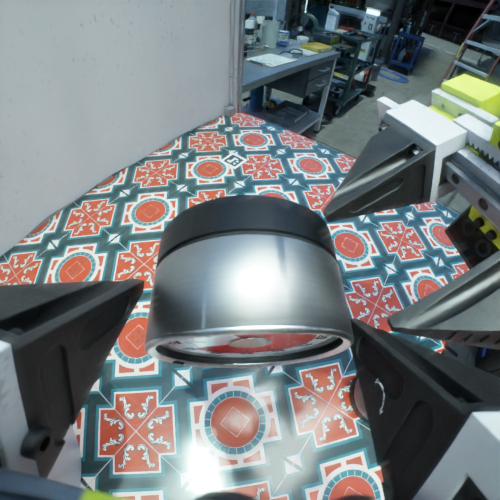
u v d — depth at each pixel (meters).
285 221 0.084
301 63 1.506
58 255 0.441
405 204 0.126
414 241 0.525
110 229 0.488
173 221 0.095
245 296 0.068
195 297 0.071
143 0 0.397
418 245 0.519
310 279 0.076
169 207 0.534
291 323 0.066
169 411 0.310
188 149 0.670
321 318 0.070
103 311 0.066
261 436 0.300
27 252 0.439
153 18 0.438
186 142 0.691
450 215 0.592
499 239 0.107
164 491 0.250
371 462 0.280
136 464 0.265
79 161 0.496
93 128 0.486
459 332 0.069
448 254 0.510
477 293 0.073
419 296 0.442
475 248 0.155
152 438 0.287
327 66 1.868
